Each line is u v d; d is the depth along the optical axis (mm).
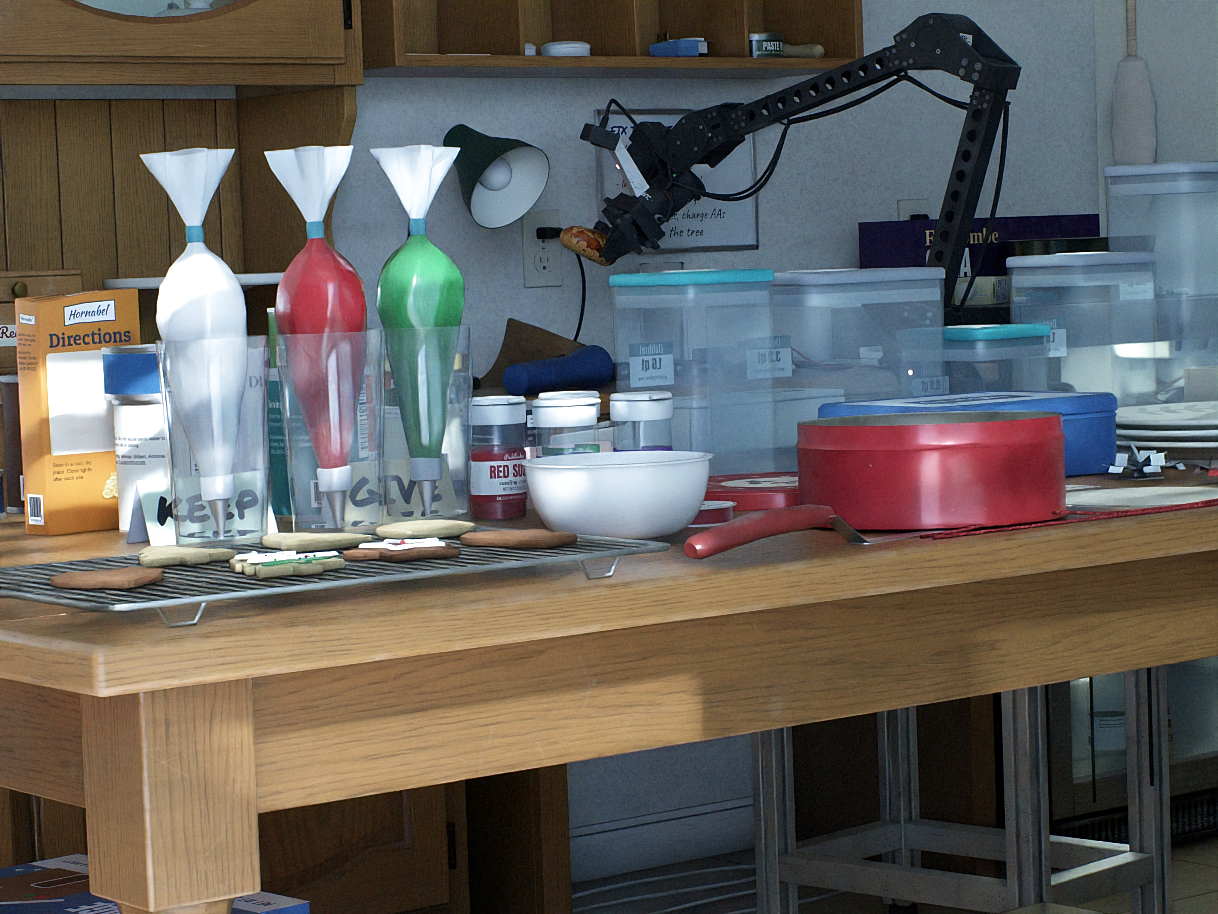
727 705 1976
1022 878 3813
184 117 4175
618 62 4361
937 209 5055
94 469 2315
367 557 1835
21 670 1681
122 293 2328
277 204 4162
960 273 4789
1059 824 4541
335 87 4028
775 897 4094
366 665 1808
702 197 4746
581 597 1804
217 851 1722
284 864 3808
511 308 4541
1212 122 5067
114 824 1723
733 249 4783
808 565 1911
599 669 1913
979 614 2110
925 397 2555
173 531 2184
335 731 1797
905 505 2054
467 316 4494
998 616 2121
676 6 4633
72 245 4078
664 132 4217
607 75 4547
